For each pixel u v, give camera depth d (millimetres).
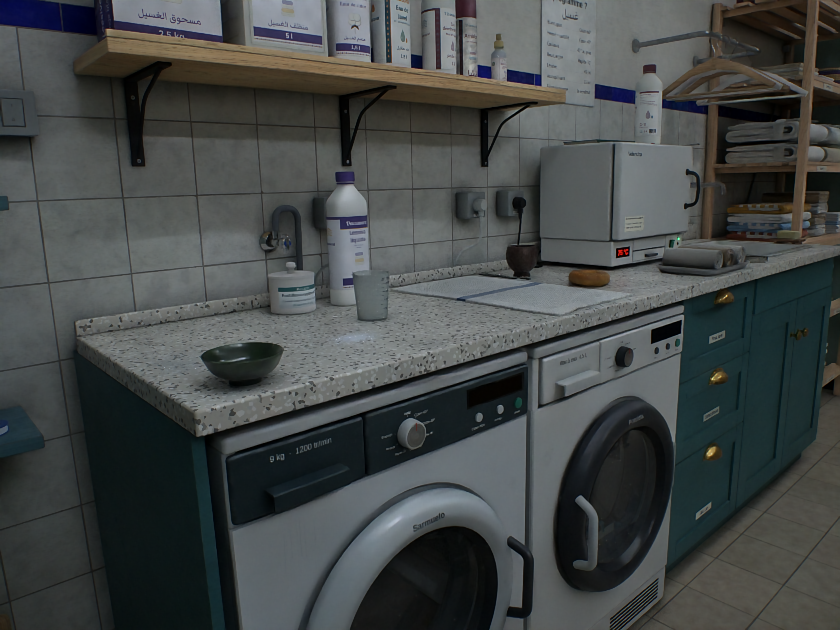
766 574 1837
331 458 891
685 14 2545
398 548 944
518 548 1116
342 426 897
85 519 1244
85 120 1151
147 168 1237
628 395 1439
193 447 764
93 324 1162
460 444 1075
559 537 1301
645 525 1526
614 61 2248
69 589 1239
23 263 1115
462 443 1078
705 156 2816
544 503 1269
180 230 1298
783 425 2251
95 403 1112
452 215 1812
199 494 777
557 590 1349
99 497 1211
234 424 773
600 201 1818
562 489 1323
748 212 2766
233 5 1177
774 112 3292
